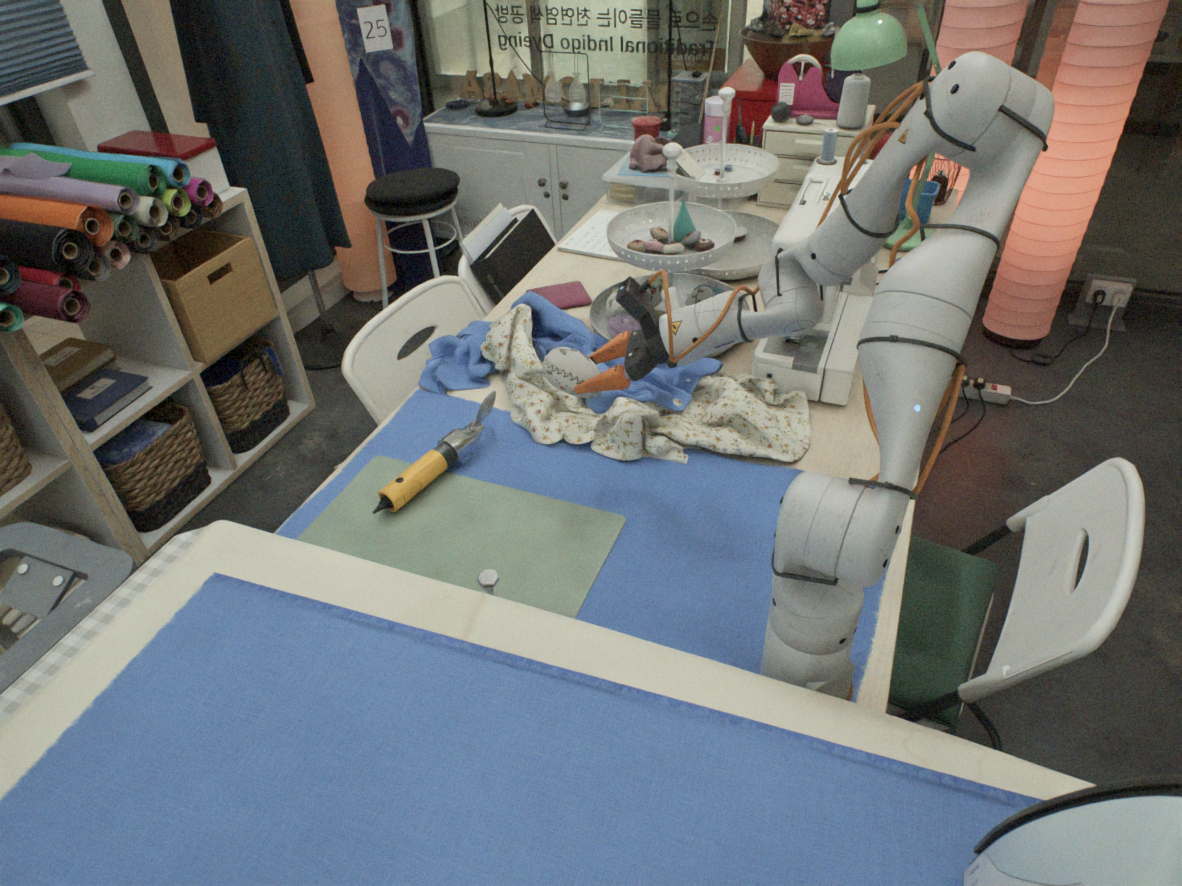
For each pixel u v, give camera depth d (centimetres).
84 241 176.7
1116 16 218.9
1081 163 242.5
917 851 66.0
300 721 78.1
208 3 219.0
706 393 142.2
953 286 73.1
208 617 88.9
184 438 226.9
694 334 106.3
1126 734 169.3
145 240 196.4
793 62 195.8
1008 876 53.3
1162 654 184.1
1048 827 50.1
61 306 166.4
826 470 127.2
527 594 109.7
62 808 72.3
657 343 109.5
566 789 71.5
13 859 68.8
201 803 72.1
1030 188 255.9
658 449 130.1
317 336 308.4
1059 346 284.5
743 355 154.2
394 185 292.7
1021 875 51.6
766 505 121.5
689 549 115.2
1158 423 248.7
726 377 141.3
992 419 254.0
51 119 222.5
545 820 69.4
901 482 72.8
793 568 79.0
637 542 116.7
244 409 246.0
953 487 230.5
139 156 201.5
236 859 68.1
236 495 242.3
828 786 70.6
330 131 288.2
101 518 207.5
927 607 135.6
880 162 83.6
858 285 154.1
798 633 82.2
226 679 82.3
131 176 190.4
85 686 82.8
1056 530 126.1
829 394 138.7
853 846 66.5
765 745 73.9
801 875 64.9
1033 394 263.3
